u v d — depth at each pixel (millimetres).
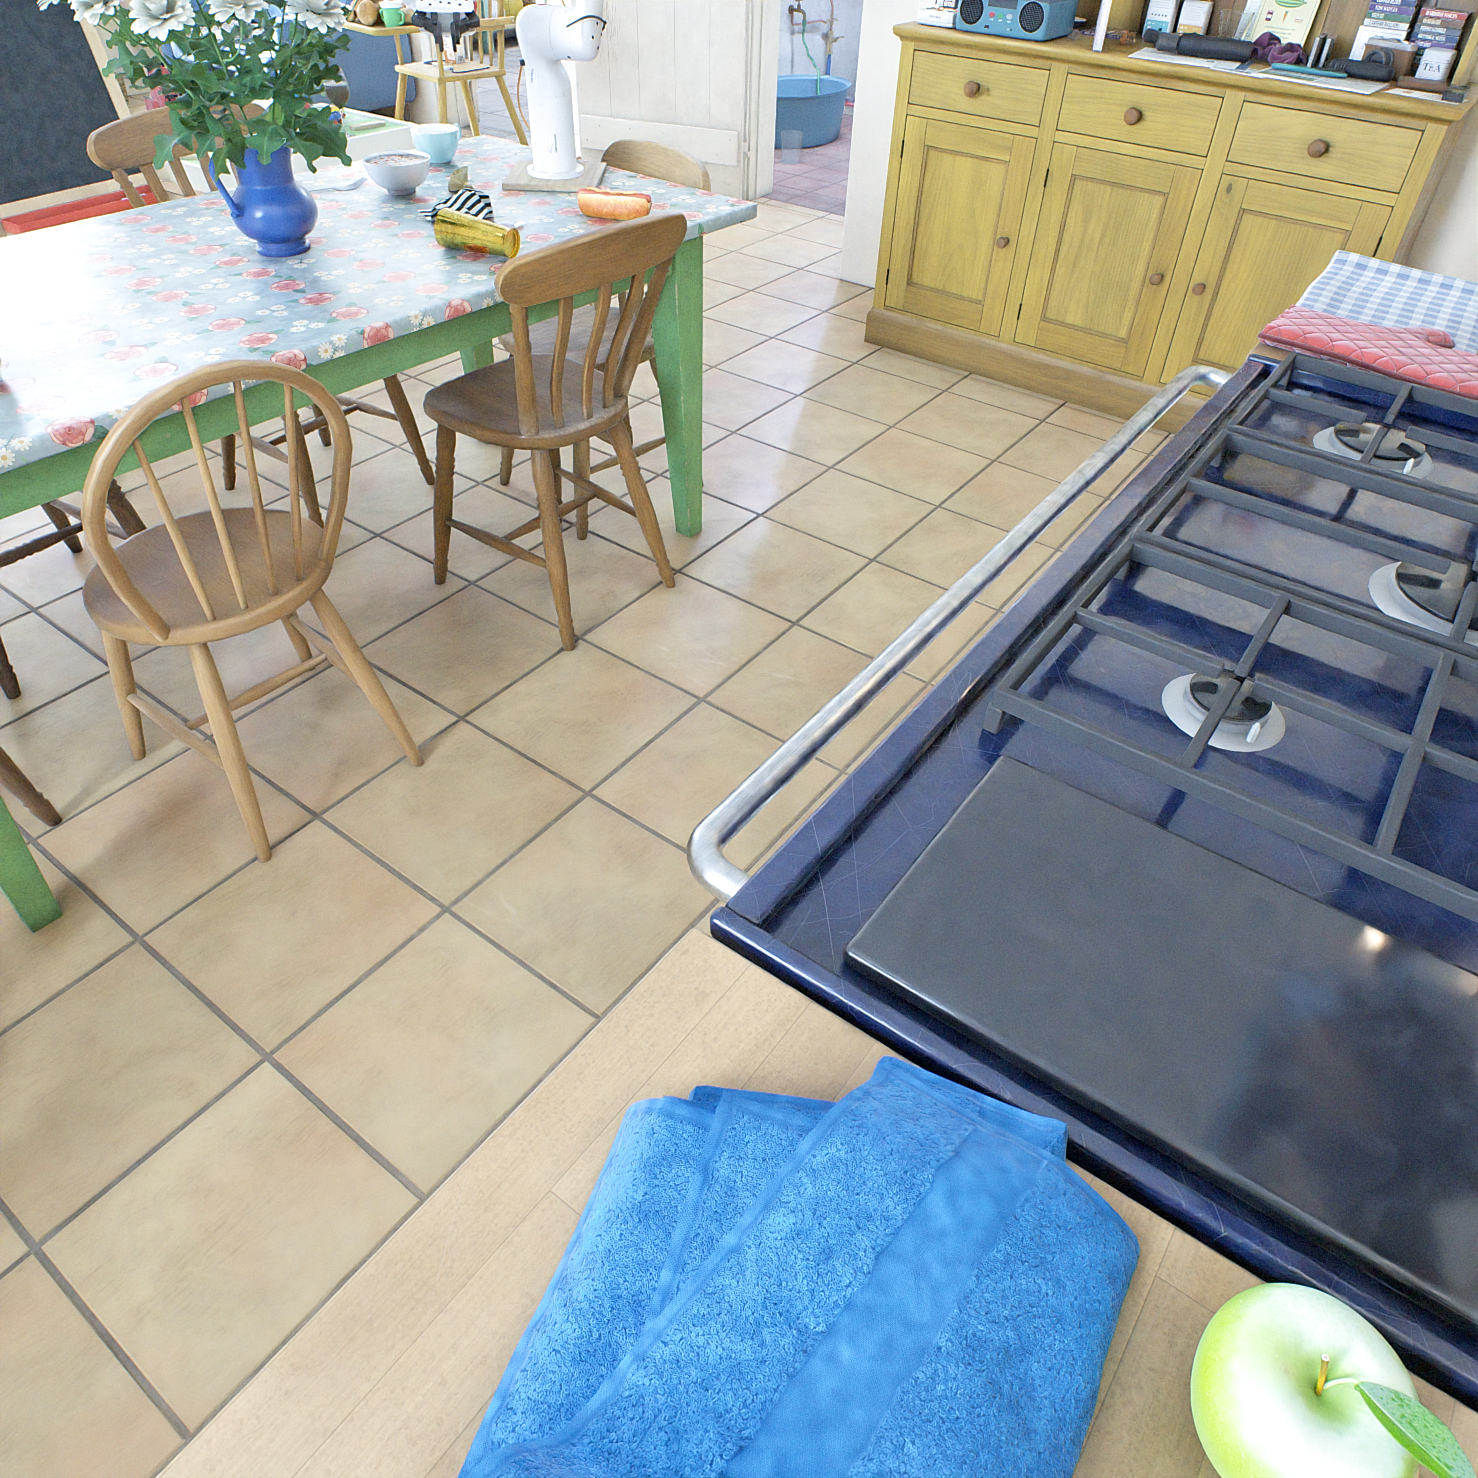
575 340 2470
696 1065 517
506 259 1859
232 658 2178
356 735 2011
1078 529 2698
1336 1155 491
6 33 2973
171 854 1769
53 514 2341
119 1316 1224
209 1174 1358
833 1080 514
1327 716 714
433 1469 386
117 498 2102
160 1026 1520
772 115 4798
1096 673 795
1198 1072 523
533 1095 502
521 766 1961
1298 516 918
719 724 2070
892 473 2891
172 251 1846
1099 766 716
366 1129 1414
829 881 631
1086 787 700
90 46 3155
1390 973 572
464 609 2337
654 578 2456
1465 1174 485
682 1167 456
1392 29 2608
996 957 573
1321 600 820
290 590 1632
